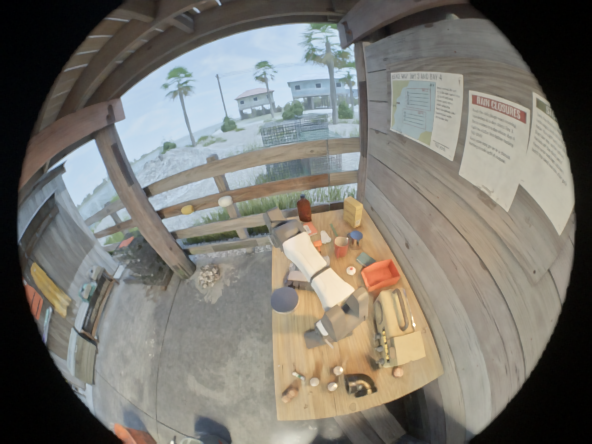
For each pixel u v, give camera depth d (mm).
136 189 1102
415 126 510
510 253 187
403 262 823
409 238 748
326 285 305
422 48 263
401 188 756
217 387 856
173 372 893
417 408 391
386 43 413
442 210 489
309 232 1081
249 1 371
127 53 312
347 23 525
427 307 589
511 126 111
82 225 1280
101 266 1473
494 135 181
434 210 537
